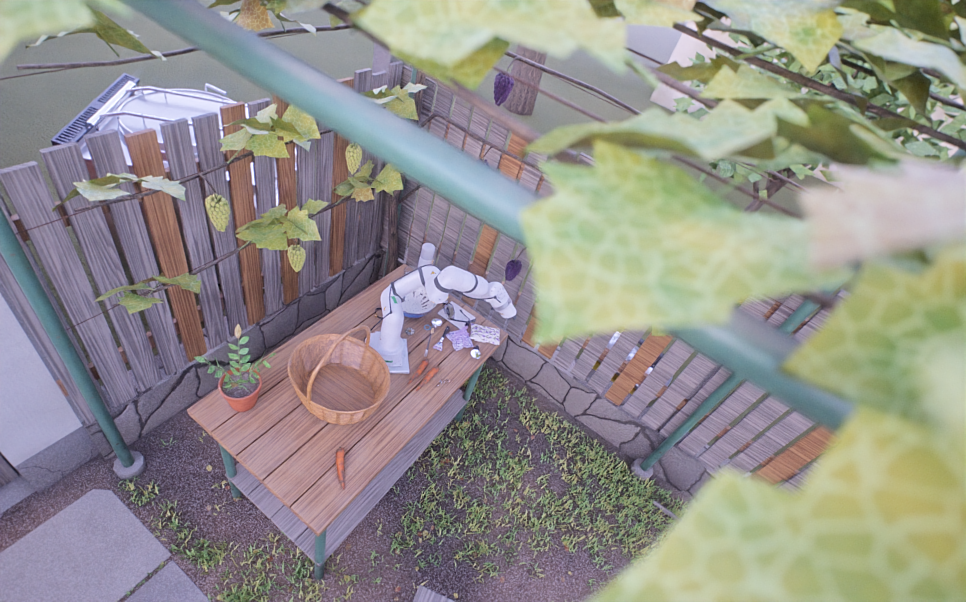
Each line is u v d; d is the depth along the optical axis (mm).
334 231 2742
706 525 175
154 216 1780
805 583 153
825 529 163
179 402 2456
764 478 2449
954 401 65
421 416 1918
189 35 403
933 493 157
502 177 315
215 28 388
